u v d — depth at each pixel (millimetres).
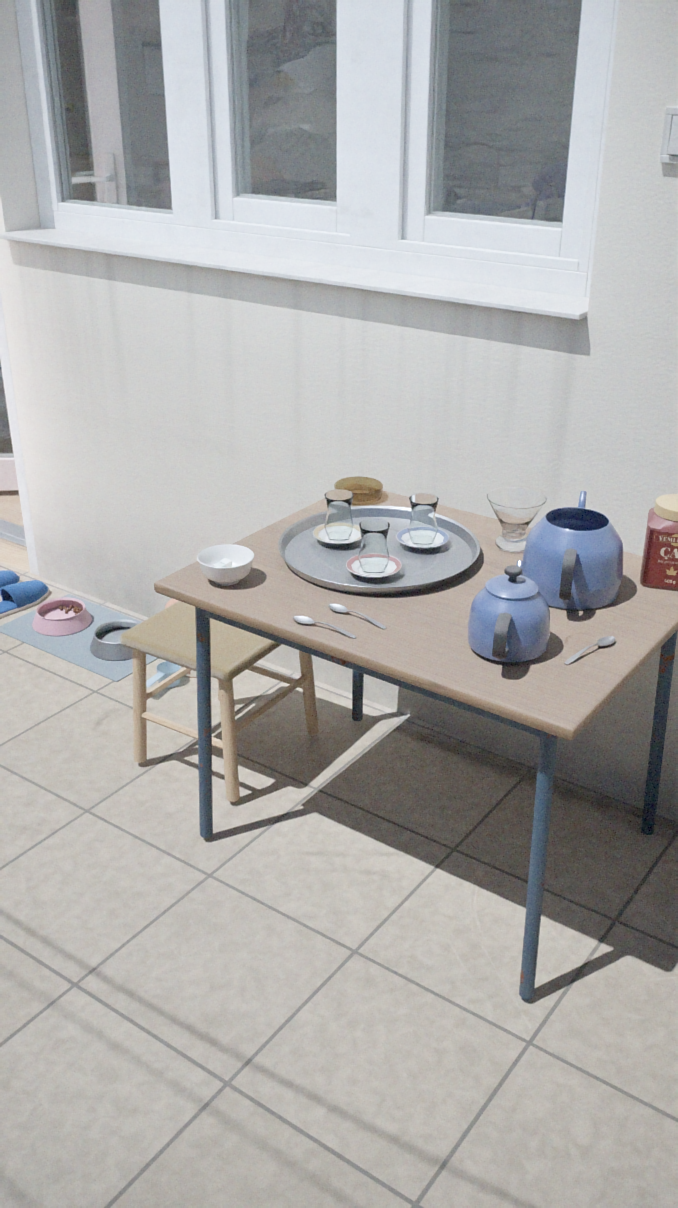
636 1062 1662
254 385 2430
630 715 2173
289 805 2226
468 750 2402
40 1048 1683
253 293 2335
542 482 2094
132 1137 1546
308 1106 1592
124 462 2782
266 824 2172
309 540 2014
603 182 1816
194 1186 1479
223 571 1813
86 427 2818
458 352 2097
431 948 1873
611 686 1564
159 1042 1694
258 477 2527
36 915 1942
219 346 2448
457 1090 1617
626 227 1821
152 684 2570
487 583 1620
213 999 1771
